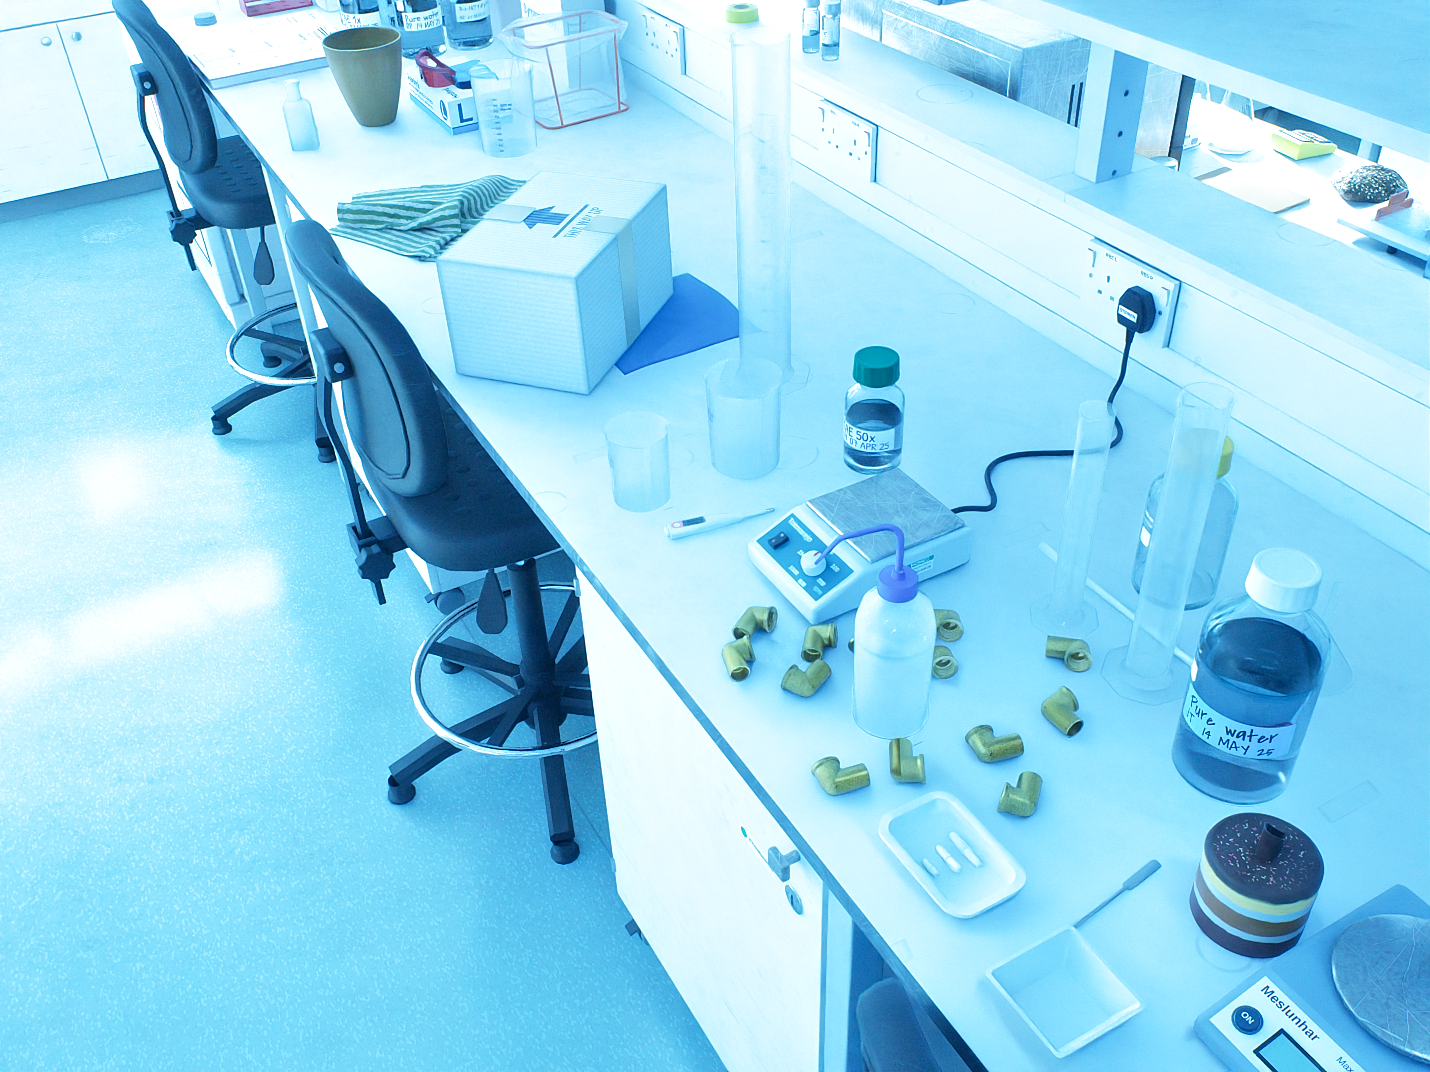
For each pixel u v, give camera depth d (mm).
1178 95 2083
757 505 1514
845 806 1155
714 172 2301
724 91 2364
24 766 2476
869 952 1218
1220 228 1528
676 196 2225
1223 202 1584
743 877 1482
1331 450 1433
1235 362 1514
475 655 2416
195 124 2793
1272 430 1497
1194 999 992
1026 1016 960
